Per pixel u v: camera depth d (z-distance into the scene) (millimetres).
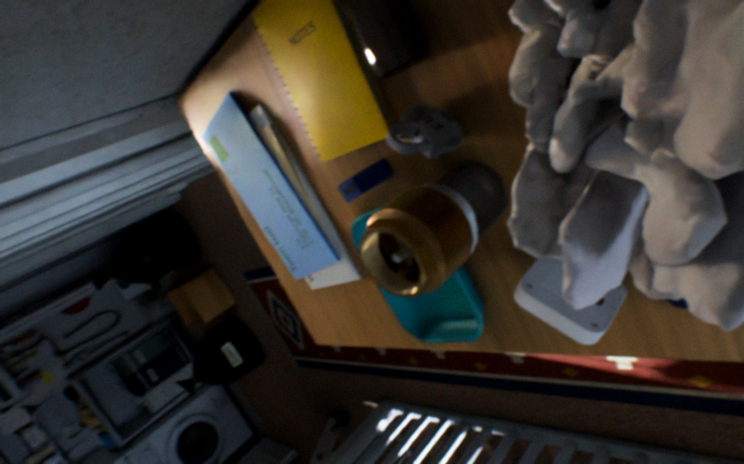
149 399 3902
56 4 306
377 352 2179
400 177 423
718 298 143
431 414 2098
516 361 1611
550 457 2381
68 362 3745
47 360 3671
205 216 2676
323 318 647
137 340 3895
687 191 135
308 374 2839
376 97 384
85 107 518
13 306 3065
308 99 432
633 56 156
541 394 1619
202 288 2864
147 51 454
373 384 2369
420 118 344
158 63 500
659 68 146
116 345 3986
